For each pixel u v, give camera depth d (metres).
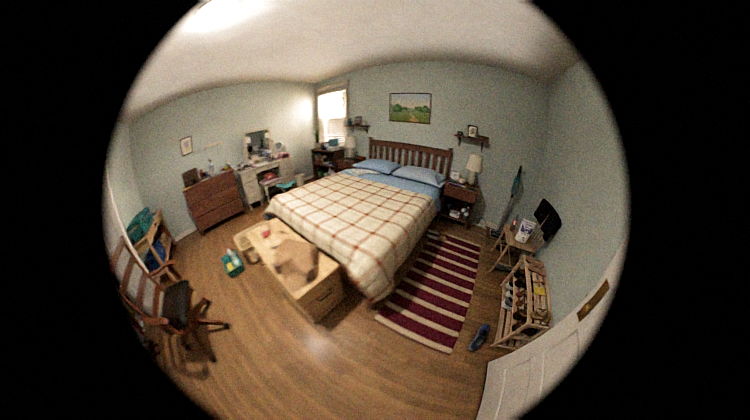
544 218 0.954
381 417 0.322
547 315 0.376
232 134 2.054
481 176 1.941
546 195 1.071
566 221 0.605
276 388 0.432
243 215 2.362
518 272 0.929
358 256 0.959
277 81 2.287
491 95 1.357
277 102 2.524
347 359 0.761
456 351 0.725
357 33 1.015
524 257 0.915
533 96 0.925
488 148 1.722
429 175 2.008
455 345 0.774
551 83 0.532
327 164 3.434
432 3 0.385
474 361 0.594
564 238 0.587
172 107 0.793
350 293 1.297
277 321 0.962
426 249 1.779
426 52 1.340
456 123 1.866
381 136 2.690
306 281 0.874
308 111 3.203
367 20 0.762
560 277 0.480
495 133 1.569
